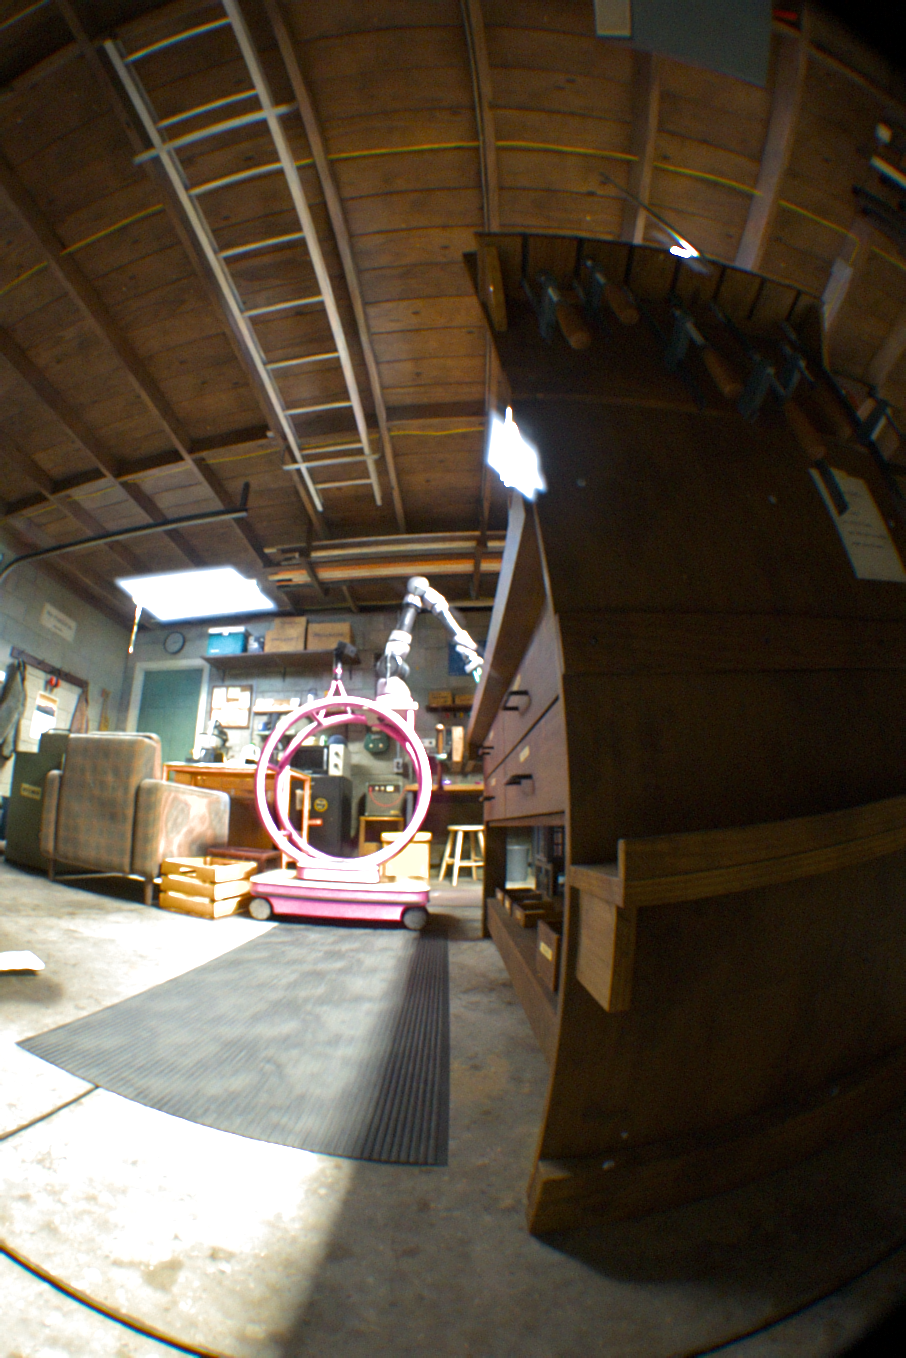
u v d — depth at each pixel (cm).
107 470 264.5
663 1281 10.7
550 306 48.5
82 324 168.0
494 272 53.6
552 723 65.4
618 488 48.0
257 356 173.7
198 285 158.5
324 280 137.2
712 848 24.3
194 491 311.4
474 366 203.6
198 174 104.1
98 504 318.0
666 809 37.7
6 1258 11.6
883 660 32.9
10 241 110.3
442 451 269.2
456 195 114.7
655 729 40.0
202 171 103.0
